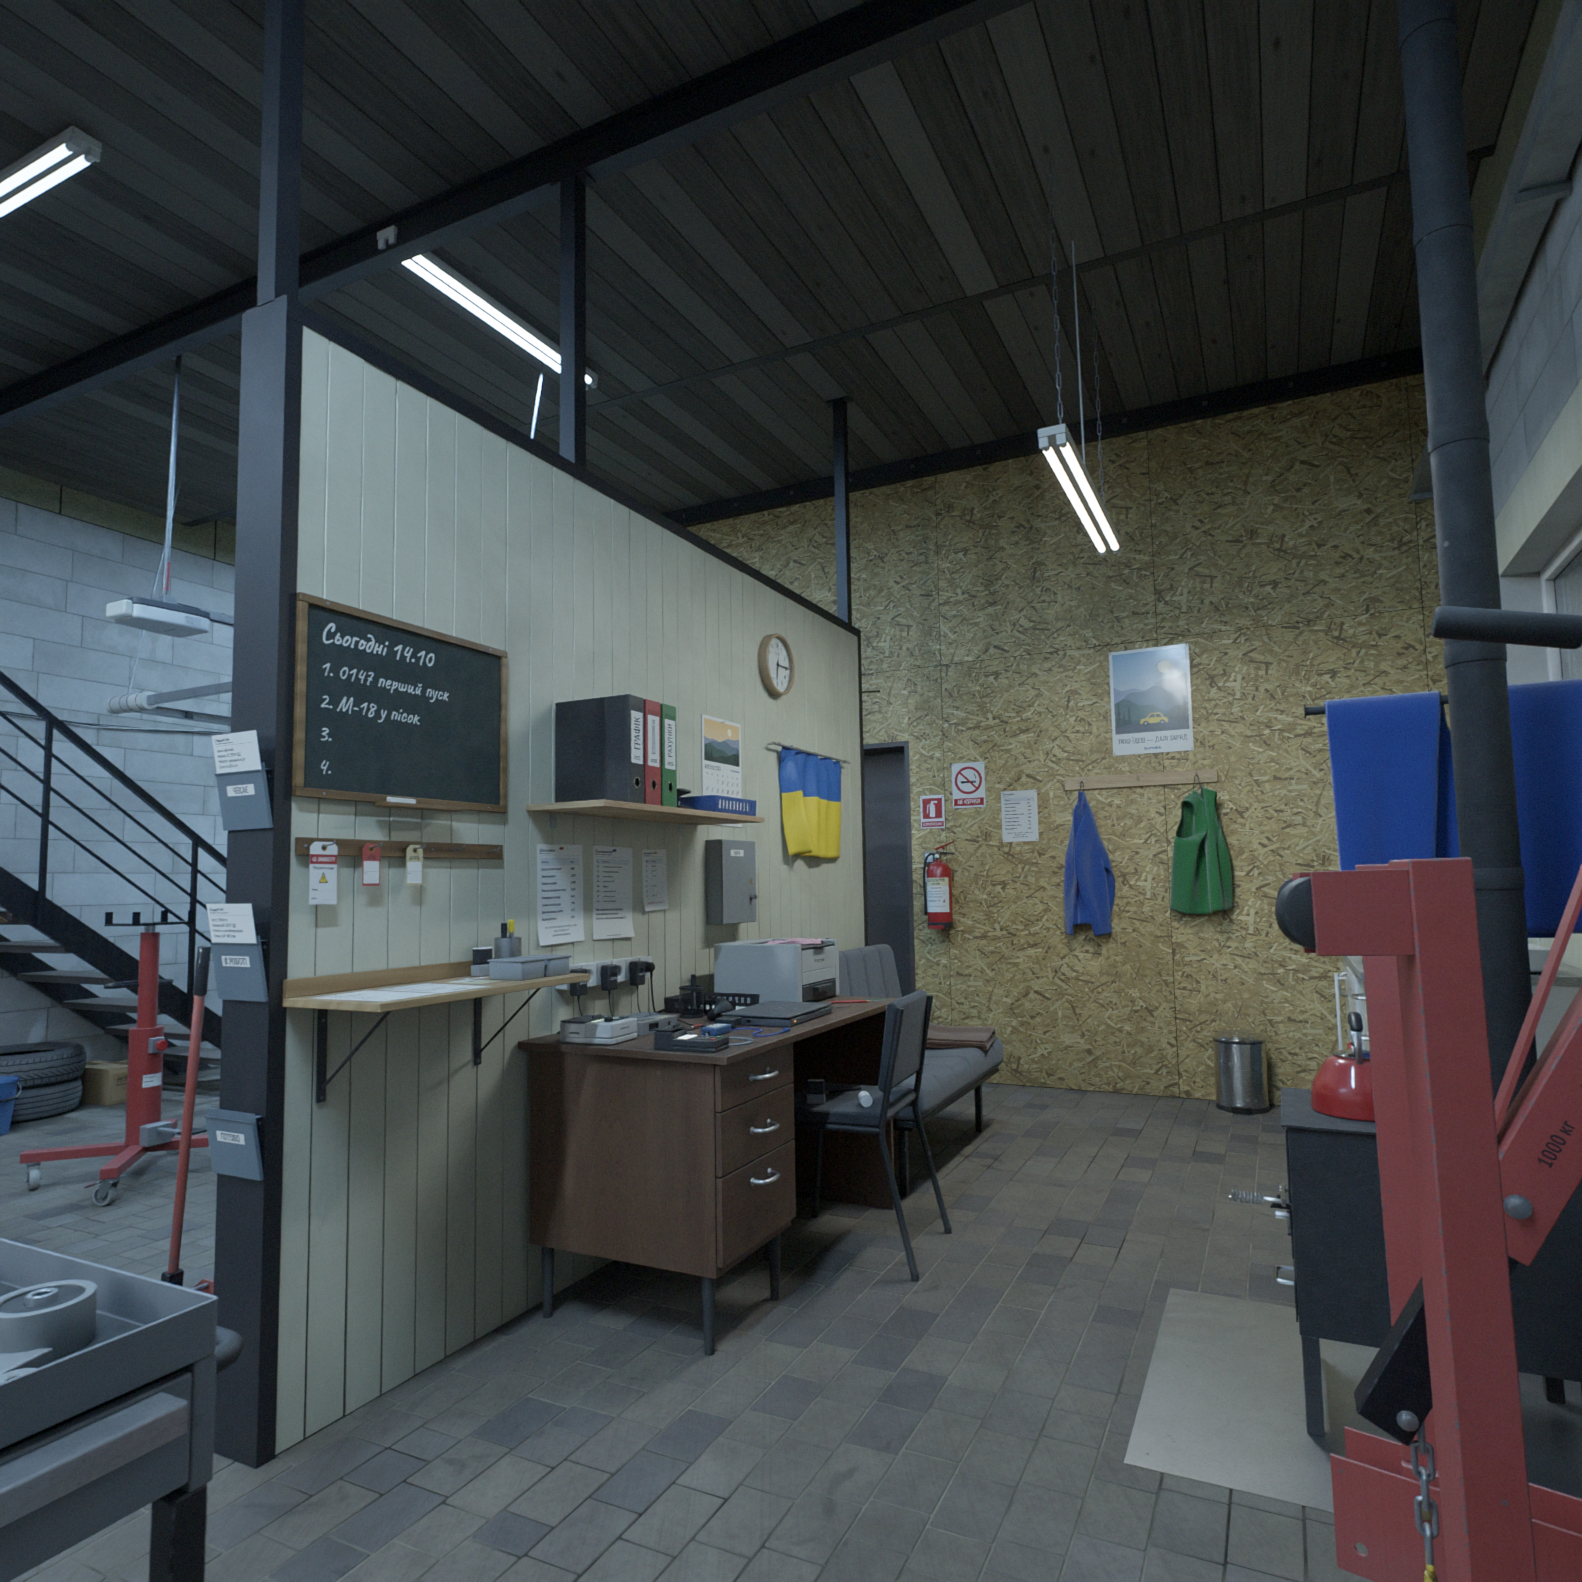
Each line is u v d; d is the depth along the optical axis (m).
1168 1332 2.545
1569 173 2.689
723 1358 2.449
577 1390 2.307
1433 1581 1.238
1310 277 4.341
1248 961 5.149
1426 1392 1.236
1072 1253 3.095
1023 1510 1.840
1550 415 2.983
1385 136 3.371
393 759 2.414
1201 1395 2.233
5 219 3.671
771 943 3.623
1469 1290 0.986
